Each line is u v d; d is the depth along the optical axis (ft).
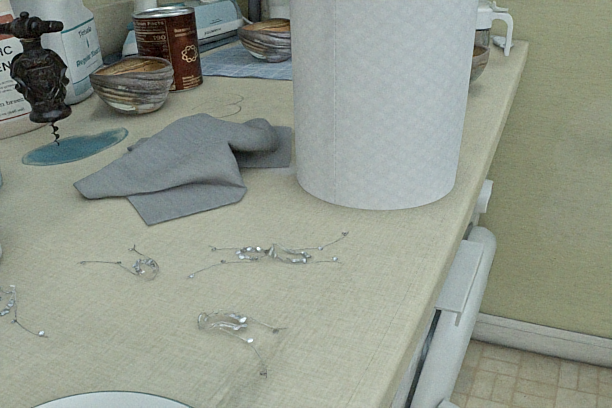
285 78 2.268
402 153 1.172
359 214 1.253
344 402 0.768
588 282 3.855
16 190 1.417
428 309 1.035
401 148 1.164
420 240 1.149
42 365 0.838
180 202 1.313
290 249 1.133
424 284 1.014
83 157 1.600
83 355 0.861
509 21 2.313
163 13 2.032
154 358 0.857
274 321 0.934
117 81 1.771
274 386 0.800
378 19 0.988
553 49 3.005
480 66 1.971
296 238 1.170
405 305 0.961
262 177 1.438
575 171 3.404
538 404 3.926
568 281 3.925
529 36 3.020
